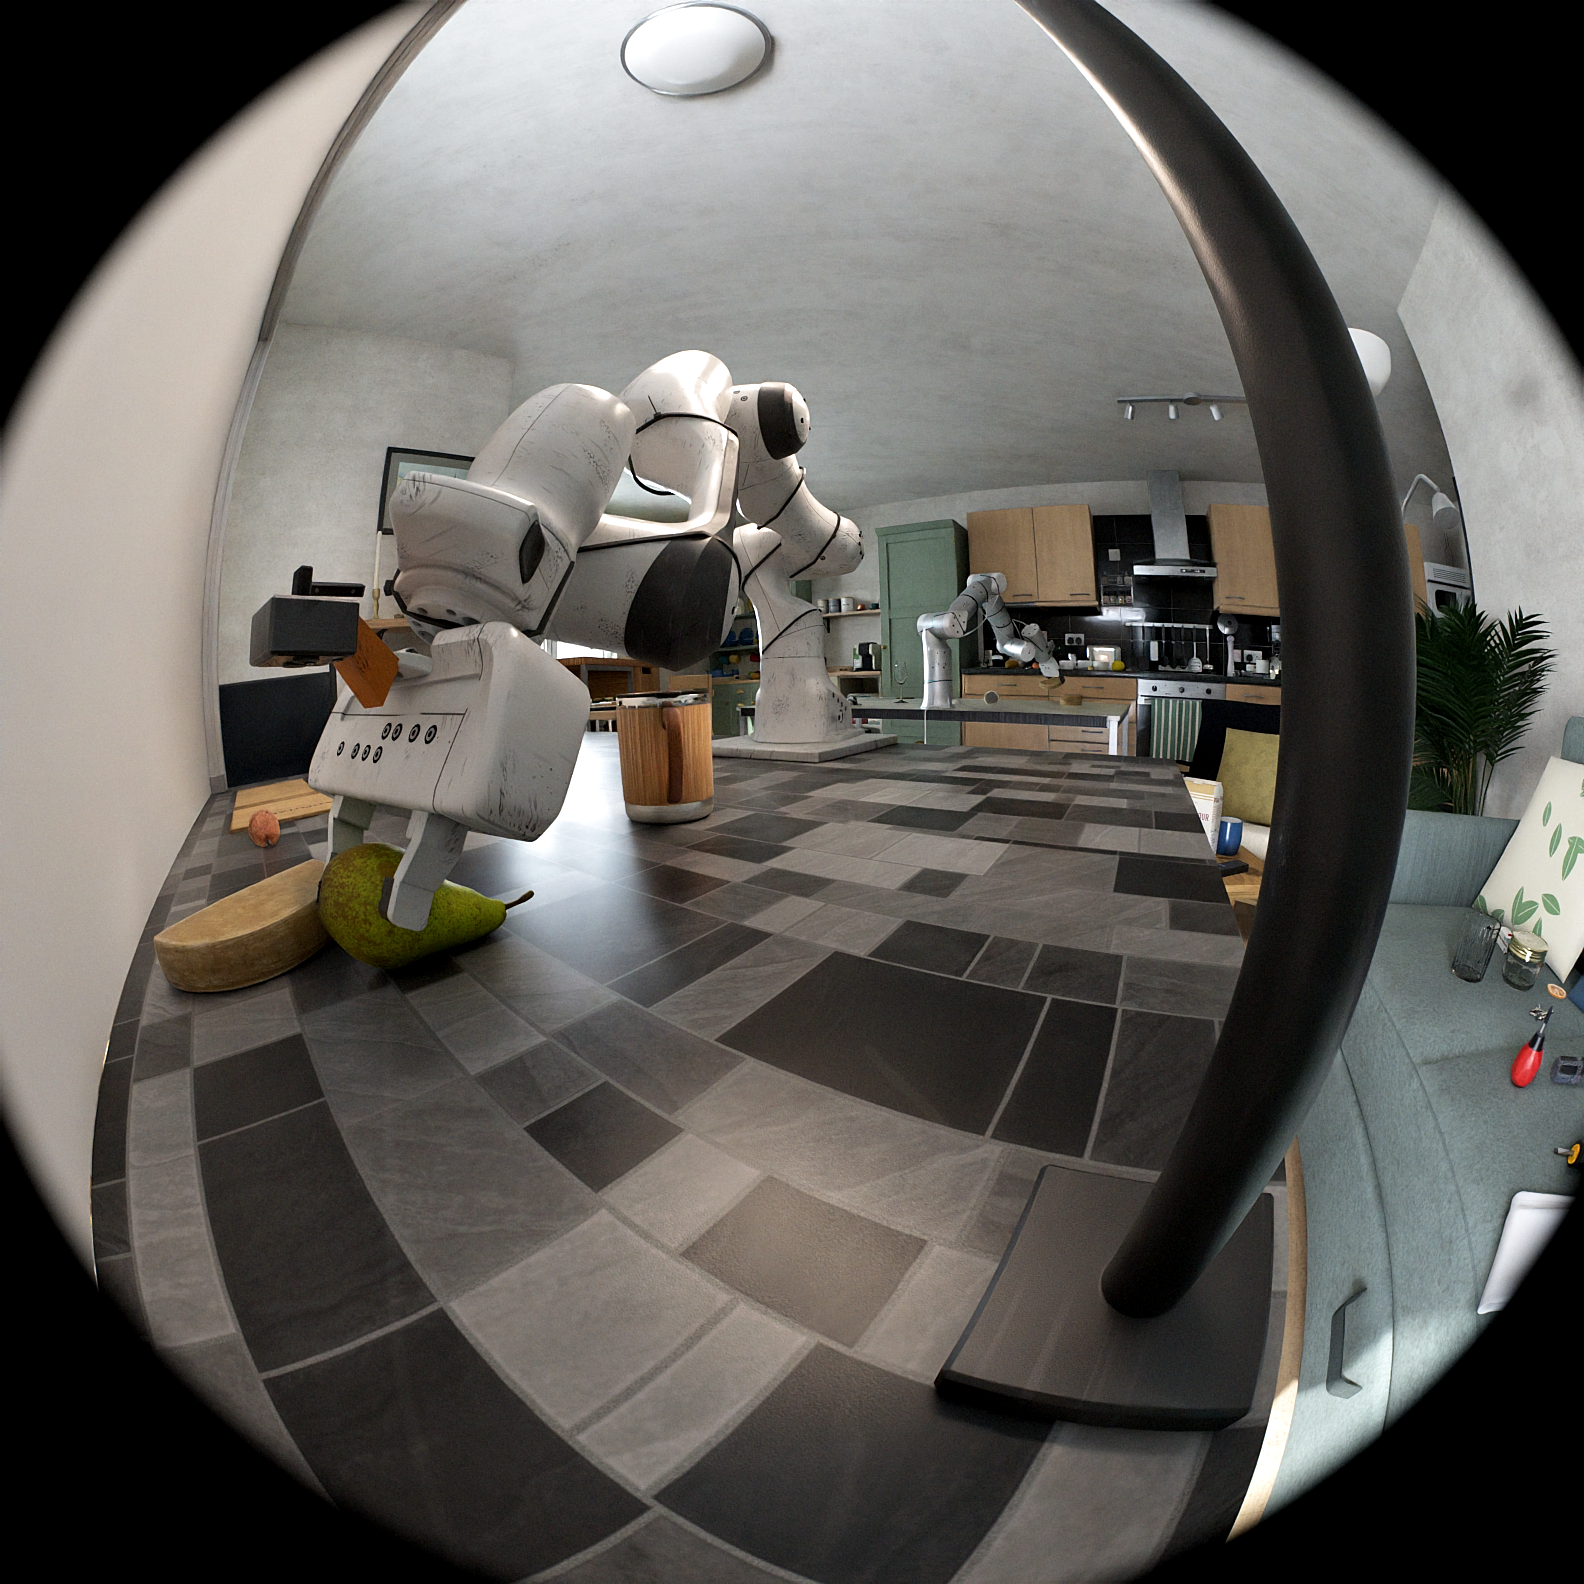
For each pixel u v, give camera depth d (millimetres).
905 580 3970
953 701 2375
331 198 442
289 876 222
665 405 407
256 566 1111
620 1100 140
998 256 1260
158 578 249
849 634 4866
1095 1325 52
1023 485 3760
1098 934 234
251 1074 104
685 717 458
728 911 286
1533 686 508
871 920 271
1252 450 2288
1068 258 1185
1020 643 2582
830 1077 154
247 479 987
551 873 343
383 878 186
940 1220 96
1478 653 652
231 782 1006
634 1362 58
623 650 353
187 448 251
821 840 414
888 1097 143
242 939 153
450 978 200
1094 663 3321
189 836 376
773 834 433
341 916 170
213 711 674
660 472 443
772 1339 67
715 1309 73
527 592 220
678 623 326
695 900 301
